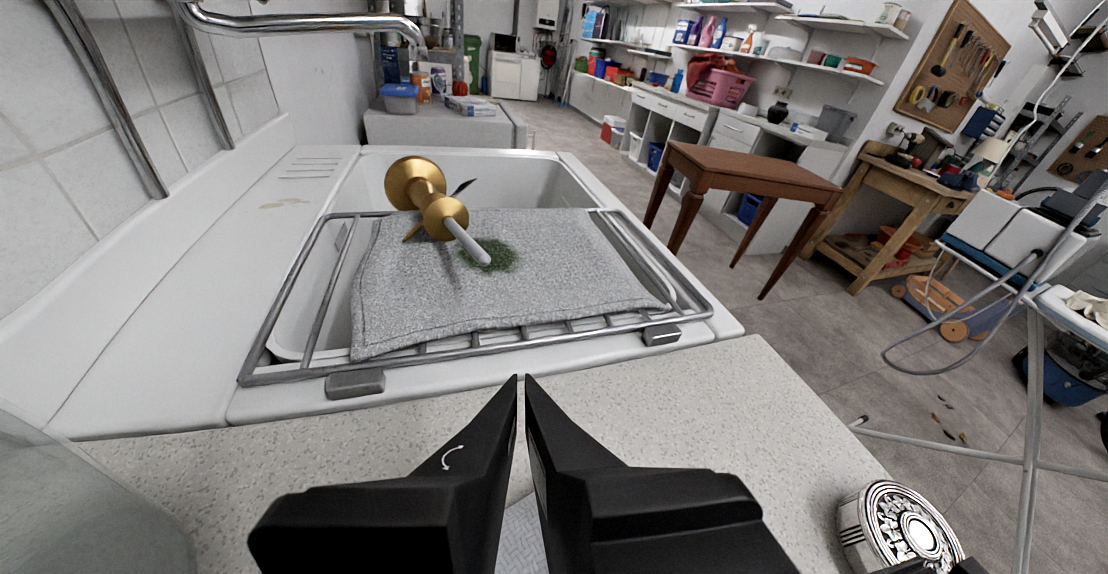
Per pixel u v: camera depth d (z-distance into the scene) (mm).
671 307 345
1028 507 728
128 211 234
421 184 395
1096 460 1233
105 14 198
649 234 467
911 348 1794
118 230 214
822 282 2274
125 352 196
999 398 1533
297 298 290
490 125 1108
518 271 328
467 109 1093
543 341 264
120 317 208
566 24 6321
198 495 145
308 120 646
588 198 563
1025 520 686
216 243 309
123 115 210
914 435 1279
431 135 1068
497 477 76
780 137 2263
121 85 221
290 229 348
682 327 316
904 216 2842
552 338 267
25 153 152
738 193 2512
